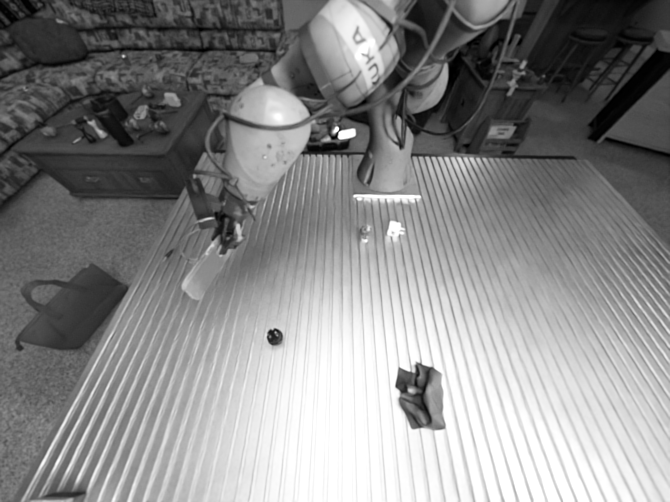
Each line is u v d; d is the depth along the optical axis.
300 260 0.818
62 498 0.462
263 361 0.639
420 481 0.510
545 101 2.982
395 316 0.712
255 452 0.534
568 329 0.695
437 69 0.596
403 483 0.508
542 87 1.858
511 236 0.886
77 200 1.910
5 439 1.084
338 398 0.594
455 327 0.707
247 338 0.672
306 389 0.603
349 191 1.020
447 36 0.405
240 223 0.505
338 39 0.331
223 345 0.661
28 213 1.852
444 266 0.811
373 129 0.845
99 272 1.322
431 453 0.536
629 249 0.858
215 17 2.408
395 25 0.332
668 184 2.119
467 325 0.701
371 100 0.770
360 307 0.738
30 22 2.186
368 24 0.326
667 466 0.527
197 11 2.392
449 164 1.125
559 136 2.538
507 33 0.396
